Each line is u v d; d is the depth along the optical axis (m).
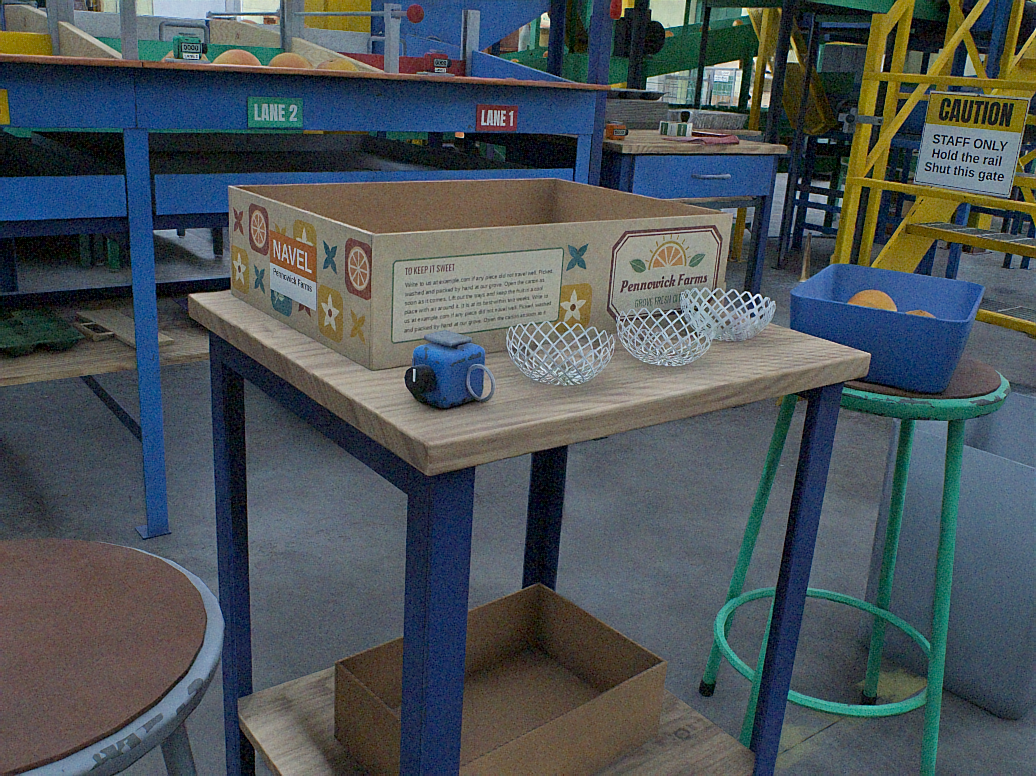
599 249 0.897
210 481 2.399
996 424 1.994
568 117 2.455
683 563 2.154
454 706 0.749
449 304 0.809
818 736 1.609
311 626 1.824
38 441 2.563
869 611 1.614
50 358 1.961
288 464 2.528
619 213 1.123
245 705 1.126
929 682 1.372
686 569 2.129
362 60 2.637
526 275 0.852
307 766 1.037
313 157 3.058
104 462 2.464
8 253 3.109
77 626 0.722
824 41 6.423
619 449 2.778
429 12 3.353
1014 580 1.620
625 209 1.114
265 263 0.912
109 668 0.677
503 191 1.160
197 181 1.940
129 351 2.039
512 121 2.352
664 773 1.062
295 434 2.728
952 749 1.597
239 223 0.946
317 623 1.834
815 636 1.902
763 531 2.332
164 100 1.859
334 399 0.745
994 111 2.701
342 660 1.055
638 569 2.115
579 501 2.428
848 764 1.546
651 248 0.938
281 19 2.487
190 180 1.931
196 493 2.330
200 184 1.945
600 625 1.163
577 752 1.024
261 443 2.650
